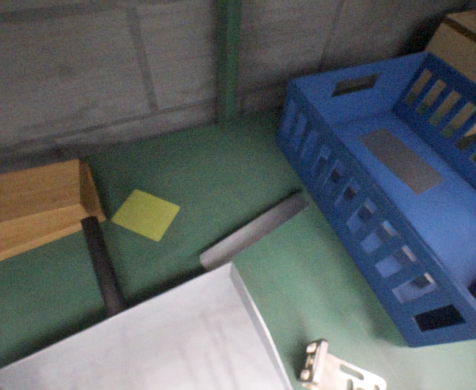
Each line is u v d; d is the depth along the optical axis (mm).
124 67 460
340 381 329
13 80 409
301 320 371
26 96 433
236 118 592
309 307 381
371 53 674
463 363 351
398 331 369
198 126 632
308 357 324
